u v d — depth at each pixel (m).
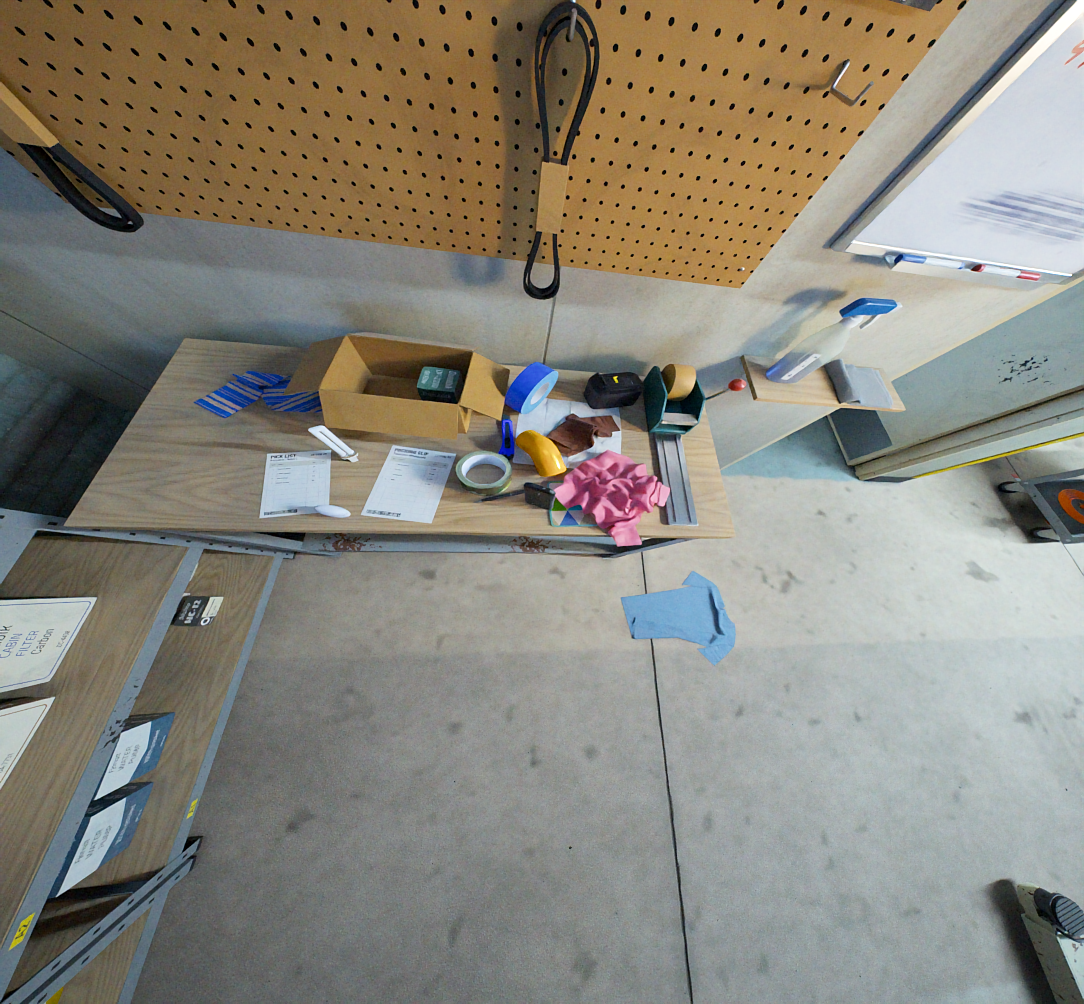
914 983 1.137
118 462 0.654
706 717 1.387
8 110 0.382
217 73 0.375
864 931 1.175
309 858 1.064
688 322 0.793
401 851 1.099
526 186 0.483
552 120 0.414
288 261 0.639
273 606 1.339
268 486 0.673
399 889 1.063
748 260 0.596
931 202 0.535
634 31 0.348
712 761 1.325
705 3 0.331
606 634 1.468
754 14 0.338
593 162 0.456
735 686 1.452
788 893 1.189
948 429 1.595
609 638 1.463
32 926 0.671
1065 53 0.384
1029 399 1.348
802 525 1.847
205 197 0.496
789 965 1.113
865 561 1.806
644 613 1.527
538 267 0.653
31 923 0.669
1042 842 1.365
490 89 0.388
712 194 0.494
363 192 0.490
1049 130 0.450
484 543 1.348
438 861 1.101
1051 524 1.931
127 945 0.875
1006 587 1.862
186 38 0.351
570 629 1.456
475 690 1.314
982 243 0.600
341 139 0.431
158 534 0.867
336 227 0.538
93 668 0.815
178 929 0.969
